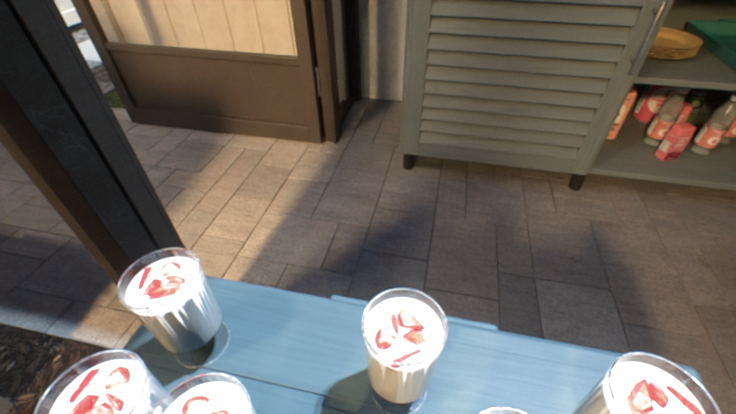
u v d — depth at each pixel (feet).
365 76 5.686
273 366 1.256
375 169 4.459
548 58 3.208
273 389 1.206
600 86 3.245
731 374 2.605
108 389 0.857
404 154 4.335
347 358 1.277
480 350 1.297
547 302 3.051
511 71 3.347
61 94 1.358
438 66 3.455
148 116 5.135
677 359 2.688
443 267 3.330
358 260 3.401
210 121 4.966
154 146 4.856
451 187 4.194
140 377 0.879
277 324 1.375
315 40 4.056
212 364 1.262
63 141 1.390
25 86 1.240
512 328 2.875
